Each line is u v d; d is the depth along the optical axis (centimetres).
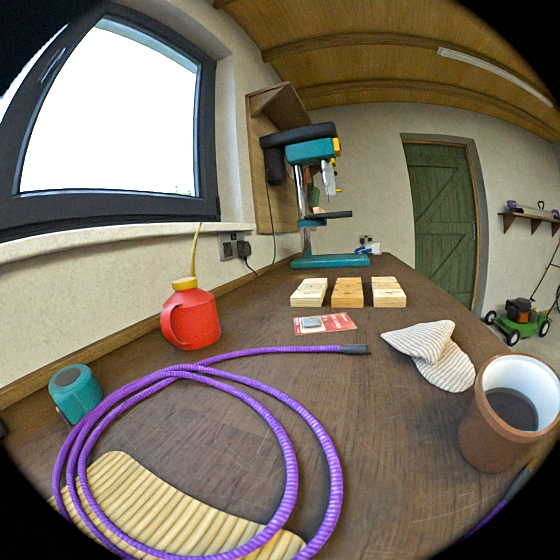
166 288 38.7
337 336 25.8
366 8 28.8
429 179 160.0
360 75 103.0
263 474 8.3
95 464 5.1
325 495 6.2
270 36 64.8
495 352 12.5
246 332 30.0
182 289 25.4
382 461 7.7
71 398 8.9
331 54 82.0
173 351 24.7
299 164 79.5
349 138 163.3
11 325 8.3
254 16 44.7
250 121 69.1
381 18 34.0
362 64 88.2
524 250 104.7
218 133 65.4
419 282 43.7
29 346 10.8
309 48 70.7
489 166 108.0
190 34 33.8
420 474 5.5
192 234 46.4
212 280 53.4
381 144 153.4
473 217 146.8
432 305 29.4
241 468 8.7
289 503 5.6
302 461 9.1
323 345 24.1
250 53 67.3
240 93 63.2
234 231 64.0
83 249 21.6
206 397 16.0
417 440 8.2
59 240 16.0
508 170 95.3
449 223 159.8
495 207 116.6
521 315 84.2
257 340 27.2
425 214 169.3
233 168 66.5
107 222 32.9
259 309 39.6
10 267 9.0
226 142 65.1
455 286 170.6
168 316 21.1
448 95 82.9
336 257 83.0
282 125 96.5
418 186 167.1
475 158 118.7
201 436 11.3
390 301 32.2
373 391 14.7
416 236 180.0
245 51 62.2
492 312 126.2
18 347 8.8
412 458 7.0
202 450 10.0
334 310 34.9
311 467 8.5
